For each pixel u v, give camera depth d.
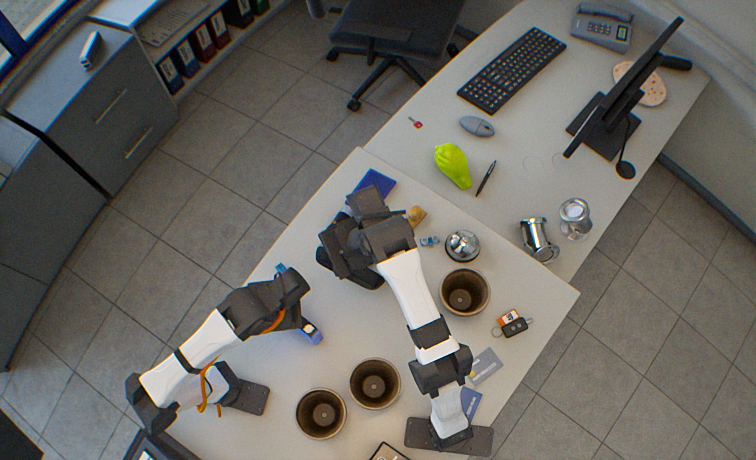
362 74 2.232
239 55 2.150
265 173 2.210
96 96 1.457
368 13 1.736
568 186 1.606
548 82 1.585
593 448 2.422
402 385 1.407
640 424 2.443
